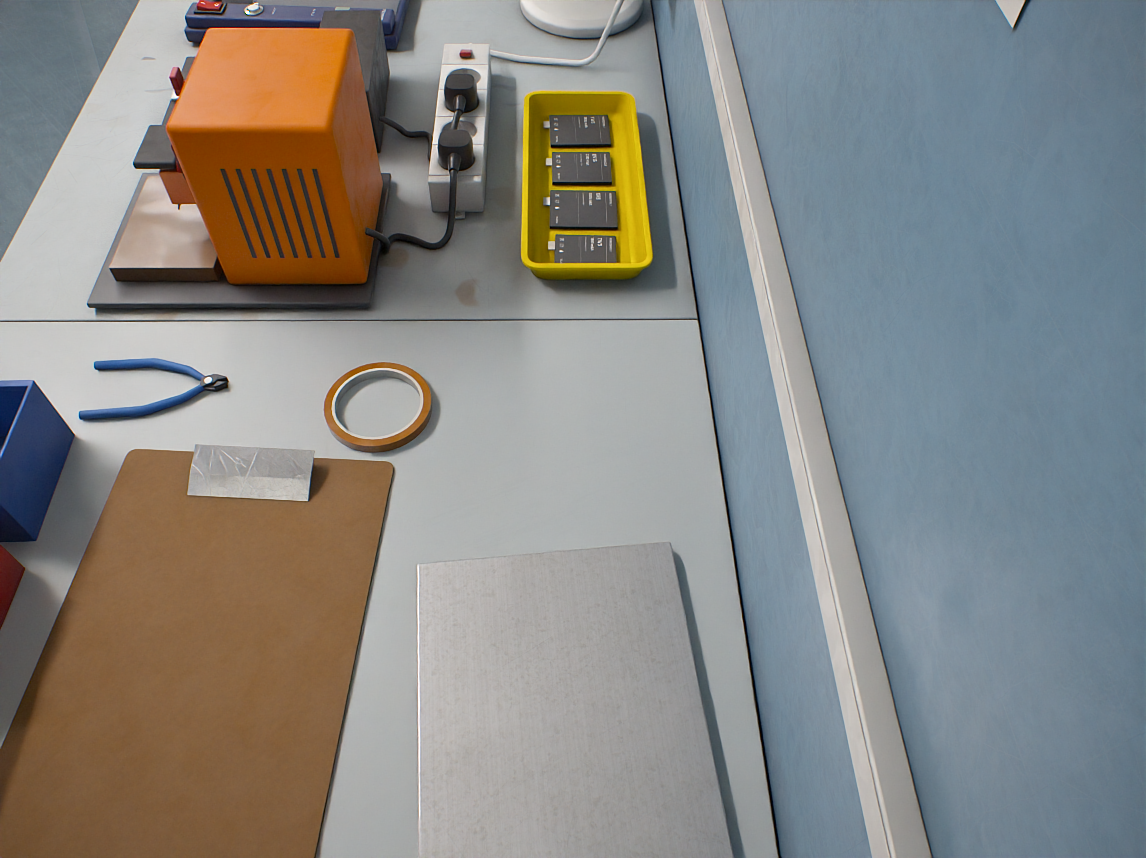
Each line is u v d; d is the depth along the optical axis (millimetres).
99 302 827
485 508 714
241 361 803
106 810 568
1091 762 242
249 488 712
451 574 664
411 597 665
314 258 815
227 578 668
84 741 594
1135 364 223
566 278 866
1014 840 282
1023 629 276
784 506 552
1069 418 251
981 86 300
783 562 555
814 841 494
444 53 1044
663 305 856
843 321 441
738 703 621
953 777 324
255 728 601
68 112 2527
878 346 395
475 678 616
